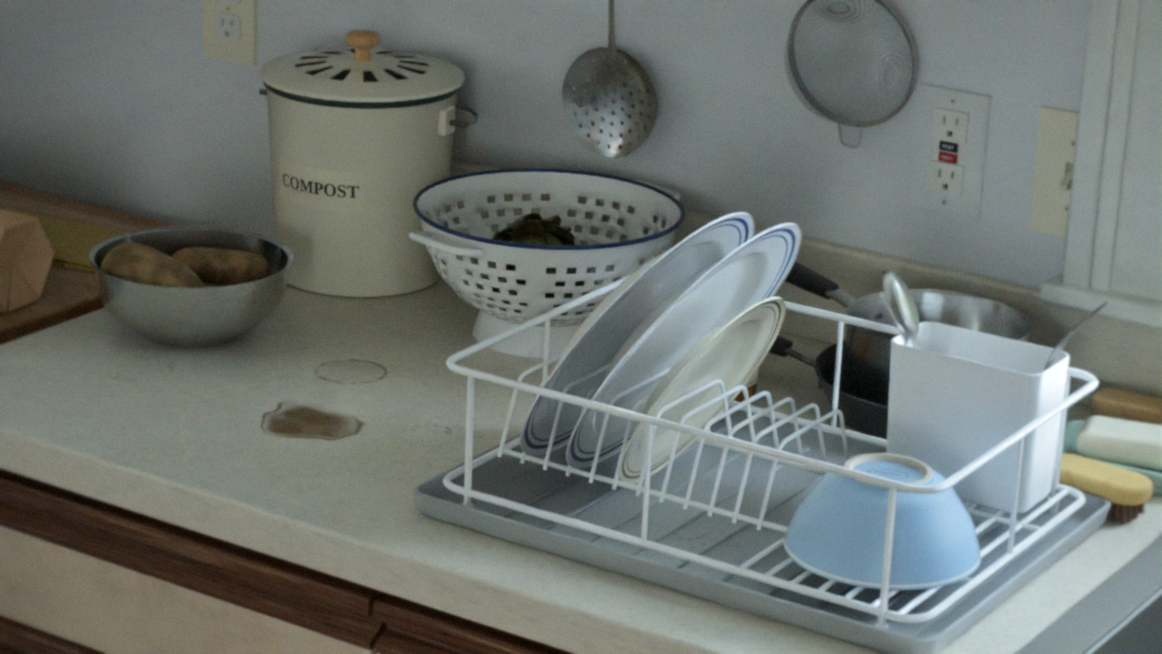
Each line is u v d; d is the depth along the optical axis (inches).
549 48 110.18
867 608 80.60
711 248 90.31
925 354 87.47
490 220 107.81
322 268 108.11
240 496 89.34
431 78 107.52
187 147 121.96
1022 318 98.28
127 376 99.22
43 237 110.23
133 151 123.77
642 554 85.84
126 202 124.78
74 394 97.32
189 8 119.90
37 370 99.42
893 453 89.11
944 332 89.97
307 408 96.91
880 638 79.98
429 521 88.07
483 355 102.85
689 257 90.02
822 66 103.67
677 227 102.29
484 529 86.95
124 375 99.31
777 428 95.84
